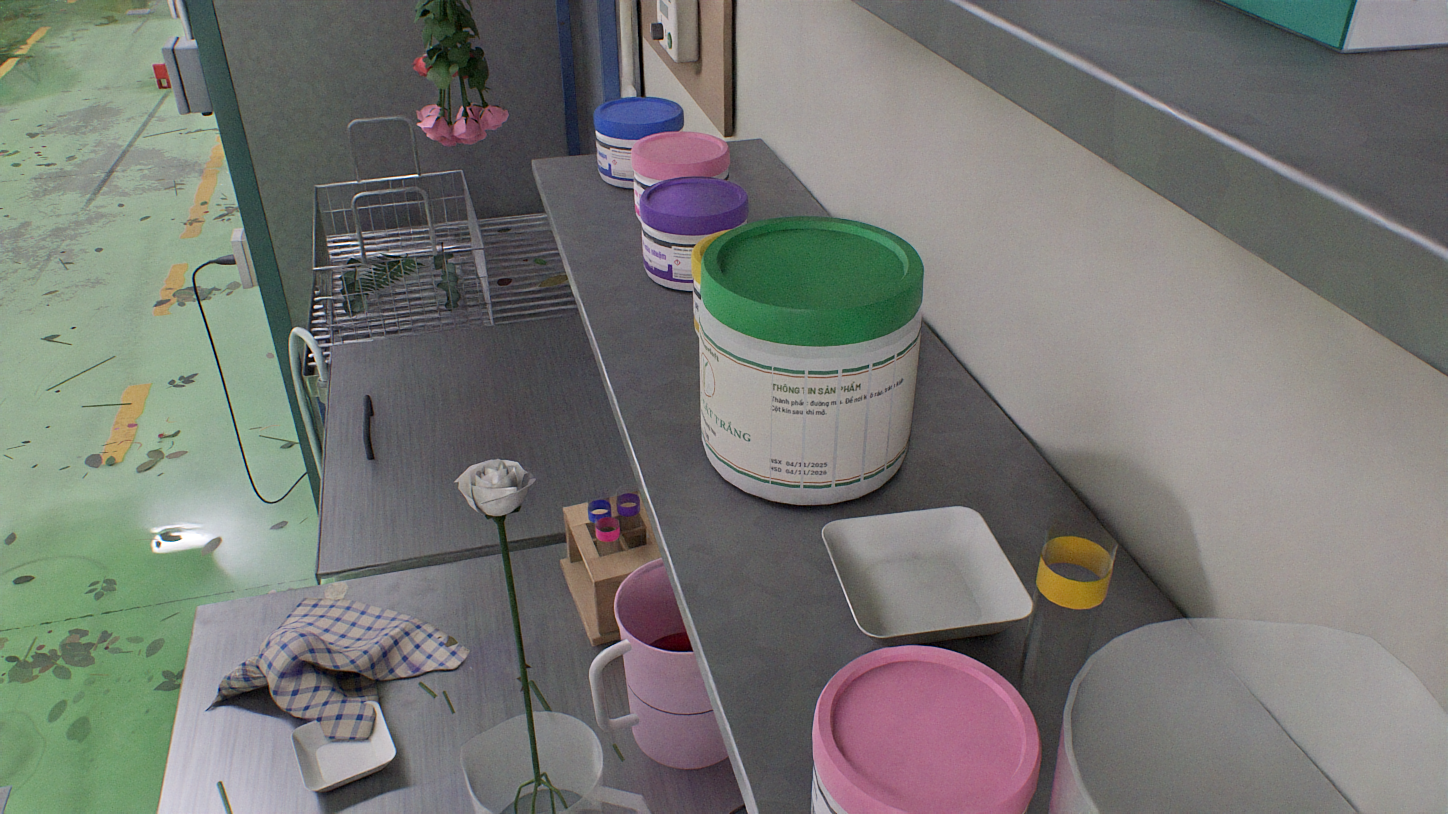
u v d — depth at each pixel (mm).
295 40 2253
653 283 887
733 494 652
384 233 2443
